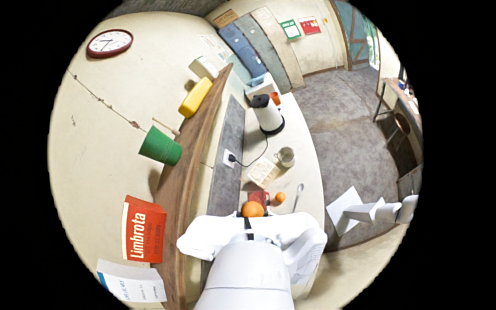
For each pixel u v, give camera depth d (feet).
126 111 0.698
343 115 3.294
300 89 5.693
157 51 0.955
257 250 0.207
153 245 0.368
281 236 0.288
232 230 0.417
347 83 3.329
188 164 0.600
